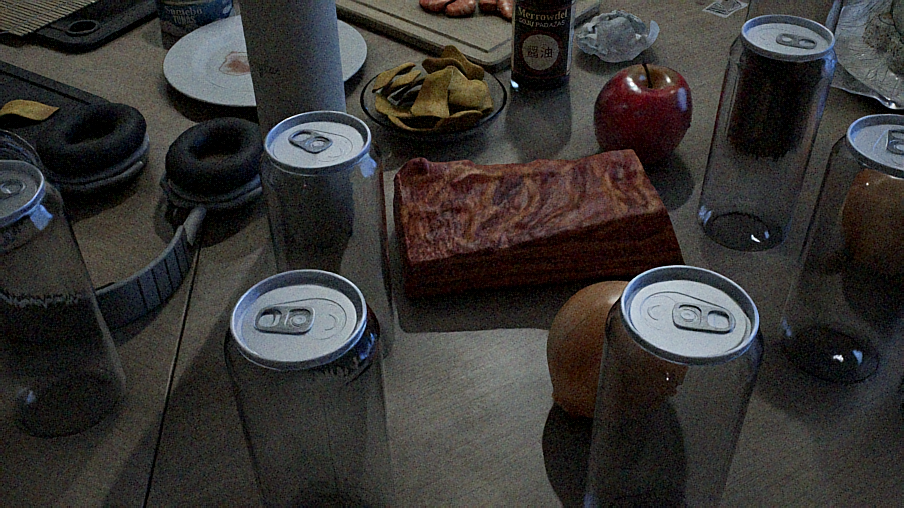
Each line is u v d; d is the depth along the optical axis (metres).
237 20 0.908
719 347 0.361
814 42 0.562
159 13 0.915
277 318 0.377
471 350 0.573
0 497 0.491
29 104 0.781
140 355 0.572
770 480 0.494
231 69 0.844
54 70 0.864
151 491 0.493
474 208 0.615
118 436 0.523
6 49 0.898
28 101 0.785
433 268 0.590
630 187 0.619
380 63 0.868
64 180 0.687
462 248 0.592
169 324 0.594
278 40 0.547
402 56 0.878
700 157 0.738
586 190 0.623
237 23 0.904
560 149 0.749
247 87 0.819
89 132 0.729
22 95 0.810
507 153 0.746
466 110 0.749
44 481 0.499
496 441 0.517
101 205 0.696
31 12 0.937
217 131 0.705
